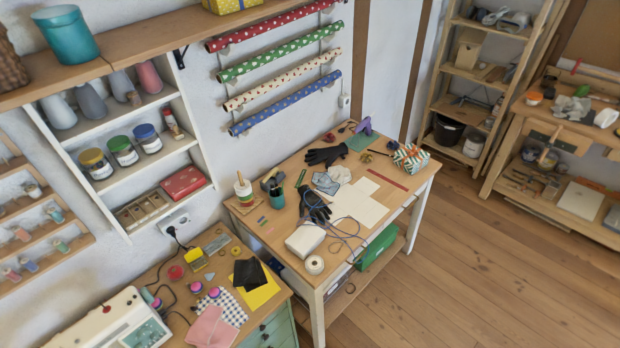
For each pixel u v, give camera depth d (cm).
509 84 235.2
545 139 197.1
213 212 167.4
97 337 104.4
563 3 209.9
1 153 93.8
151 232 145.4
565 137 189.4
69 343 103.0
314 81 174.5
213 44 115.9
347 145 192.9
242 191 153.1
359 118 225.3
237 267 149.1
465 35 241.3
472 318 203.5
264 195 167.8
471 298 212.4
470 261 231.2
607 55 206.1
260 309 137.0
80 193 115.1
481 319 202.8
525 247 237.1
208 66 126.7
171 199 131.8
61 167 106.8
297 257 141.2
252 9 105.1
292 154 191.2
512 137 225.9
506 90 229.8
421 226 254.3
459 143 302.4
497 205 265.6
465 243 241.7
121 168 111.6
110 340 108.3
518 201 250.3
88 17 93.1
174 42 89.6
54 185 107.9
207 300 140.8
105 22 96.6
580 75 220.4
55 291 126.1
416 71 252.4
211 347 125.1
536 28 198.6
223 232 166.0
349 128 204.2
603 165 241.4
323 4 142.9
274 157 180.9
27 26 85.0
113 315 108.7
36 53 87.8
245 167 168.3
